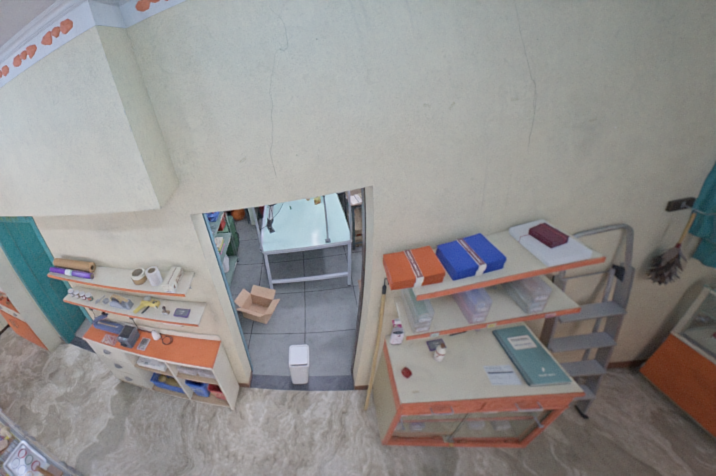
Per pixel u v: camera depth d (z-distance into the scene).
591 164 0.440
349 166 1.000
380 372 1.105
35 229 2.107
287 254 3.379
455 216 0.810
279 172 1.143
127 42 1.218
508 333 0.639
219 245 3.201
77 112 1.184
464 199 0.776
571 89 0.445
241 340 1.765
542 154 0.553
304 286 2.700
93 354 2.643
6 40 1.144
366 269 1.185
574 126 0.461
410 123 0.836
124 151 1.140
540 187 0.576
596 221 0.447
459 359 0.714
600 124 0.400
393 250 0.989
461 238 0.772
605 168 0.408
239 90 1.112
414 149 0.852
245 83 1.093
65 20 1.053
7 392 2.119
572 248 0.411
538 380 0.418
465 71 0.670
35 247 3.023
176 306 1.615
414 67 0.773
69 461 1.327
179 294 1.364
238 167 1.217
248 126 1.142
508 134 0.623
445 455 0.633
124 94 1.103
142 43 1.224
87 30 1.037
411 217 0.917
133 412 1.784
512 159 0.631
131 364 1.871
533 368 0.461
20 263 2.721
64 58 1.126
